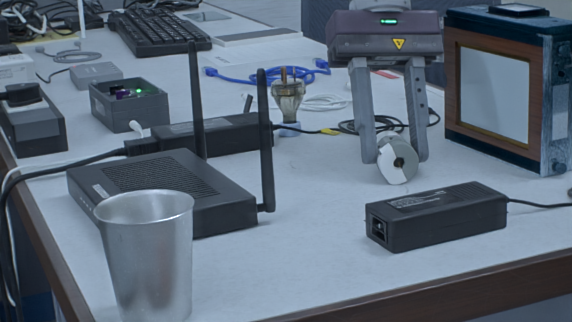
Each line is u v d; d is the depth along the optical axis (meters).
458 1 2.137
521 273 0.772
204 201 0.862
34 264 2.421
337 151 1.089
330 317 0.714
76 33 1.975
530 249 0.798
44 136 1.130
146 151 1.072
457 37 1.048
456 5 2.140
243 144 1.098
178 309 0.697
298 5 2.551
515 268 0.769
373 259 0.797
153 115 1.221
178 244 0.679
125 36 1.792
